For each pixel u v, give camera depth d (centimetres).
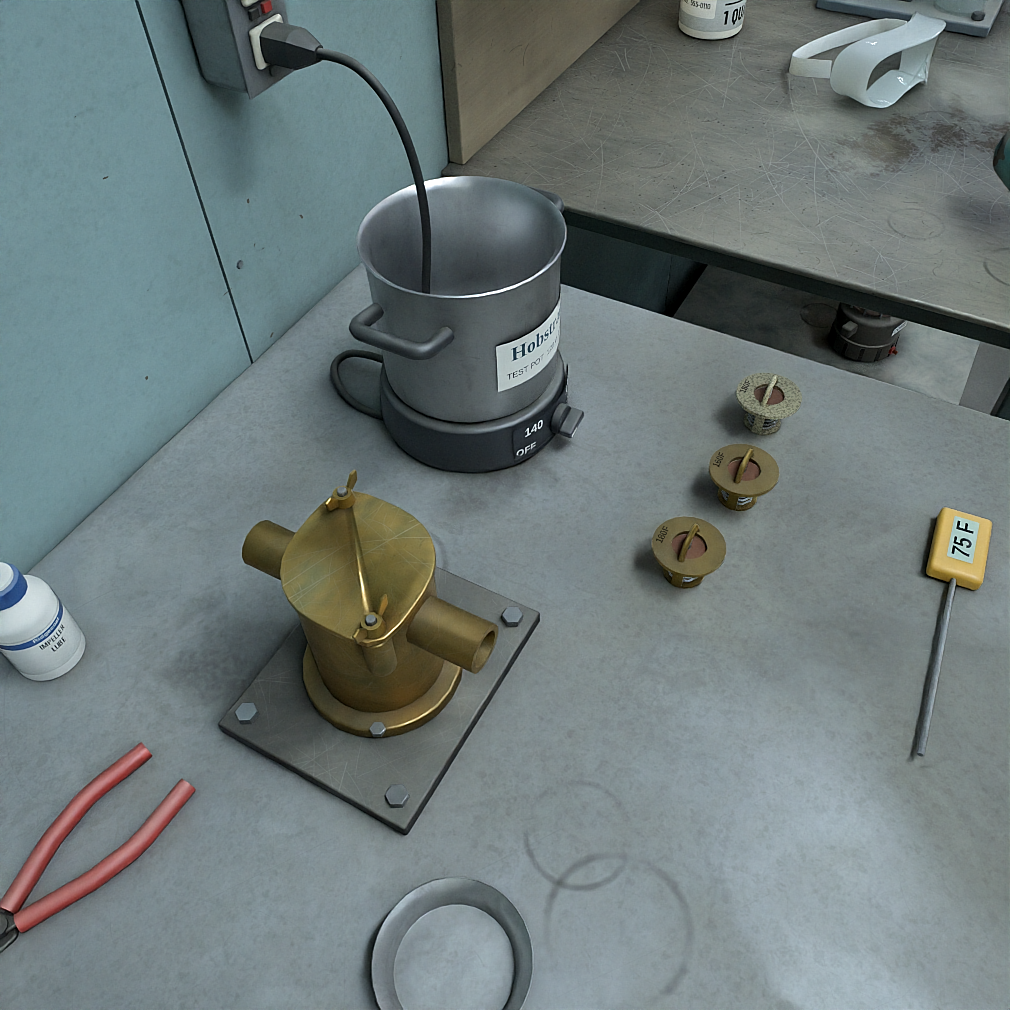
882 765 58.7
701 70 116.9
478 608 65.9
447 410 71.4
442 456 74.4
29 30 55.9
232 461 77.7
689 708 61.7
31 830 57.6
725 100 111.7
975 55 117.4
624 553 70.2
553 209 68.9
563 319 88.6
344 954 52.4
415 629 53.3
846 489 73.7
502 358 67.5
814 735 60.2
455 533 72.0
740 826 56.4
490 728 61.2
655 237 99.4
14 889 54.1
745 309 202.1
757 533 71.1
